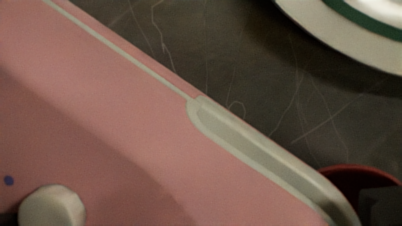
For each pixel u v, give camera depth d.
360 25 0.228
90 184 0.133
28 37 0.136
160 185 0.130
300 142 0.248
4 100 0.134
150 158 0.131
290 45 0.242
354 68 0.246
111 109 0.133
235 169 0.134
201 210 0.127
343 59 0.245
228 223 0.126
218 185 0.130
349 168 0.223
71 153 0.133
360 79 0.247
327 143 0.249
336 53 0.245
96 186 0.133
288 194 0.135
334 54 0.245
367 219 0.132
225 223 0.126
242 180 0.133
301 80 0.245
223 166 0.133
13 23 0.137
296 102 0.245
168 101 0.140
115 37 0.150
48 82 0.133
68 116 0.132
